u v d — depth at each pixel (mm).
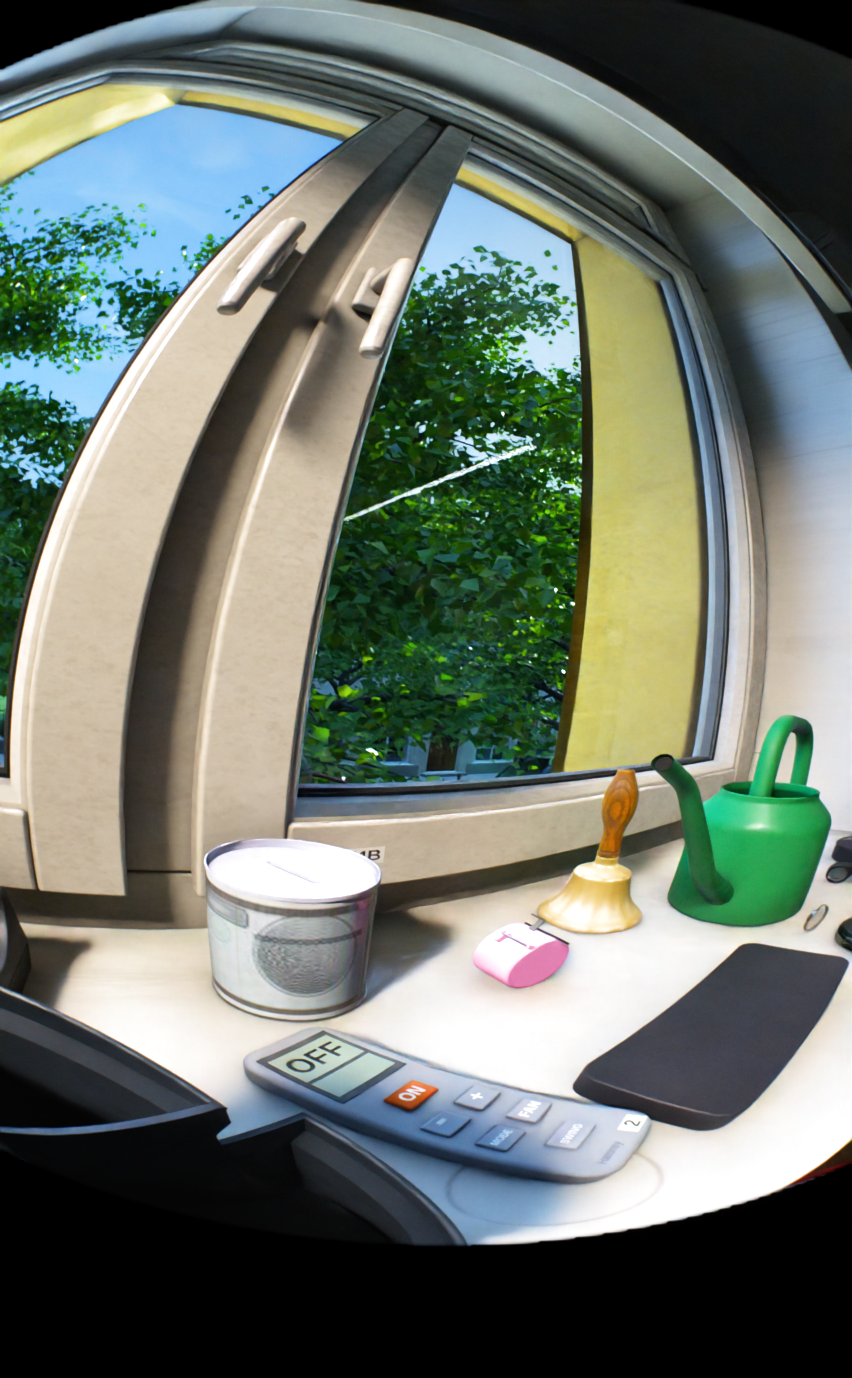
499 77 440
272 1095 90
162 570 273
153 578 253
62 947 171
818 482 669
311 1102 84
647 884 394
